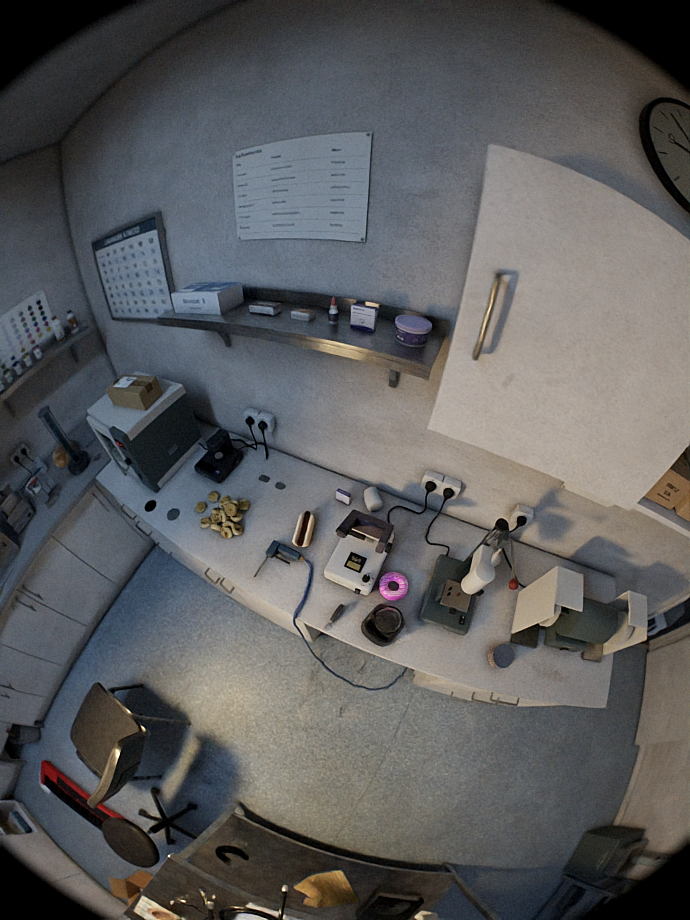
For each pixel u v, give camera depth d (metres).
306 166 0.479
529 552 1.058
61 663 1.059
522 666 0.760
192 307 0.756
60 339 1.071
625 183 0.203
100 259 0.918
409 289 0.649
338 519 1.155
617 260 0.204
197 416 1.523
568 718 1.118
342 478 1.289
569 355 0.334
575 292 0.270
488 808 0.793
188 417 1.237
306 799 0.927
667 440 0.303
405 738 1.206
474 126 0.285
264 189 0.555
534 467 0.496
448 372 0.455
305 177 0.504
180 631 1.559
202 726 1.172
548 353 0.350
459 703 1.331
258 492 1.224
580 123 0.156
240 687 1.378
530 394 0.409
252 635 1.605
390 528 0.922
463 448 0.924
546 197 0.202
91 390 1.514
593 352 0.309
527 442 0.470
